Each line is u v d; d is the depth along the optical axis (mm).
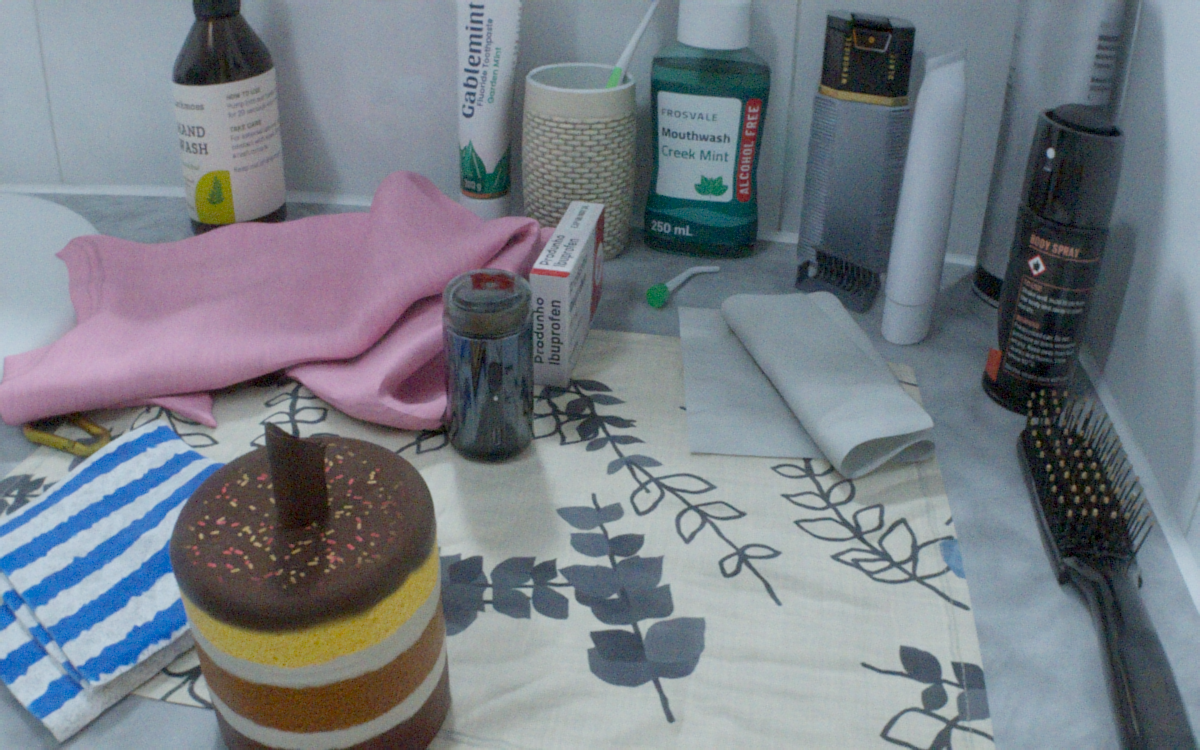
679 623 372
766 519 425
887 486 447
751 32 618
